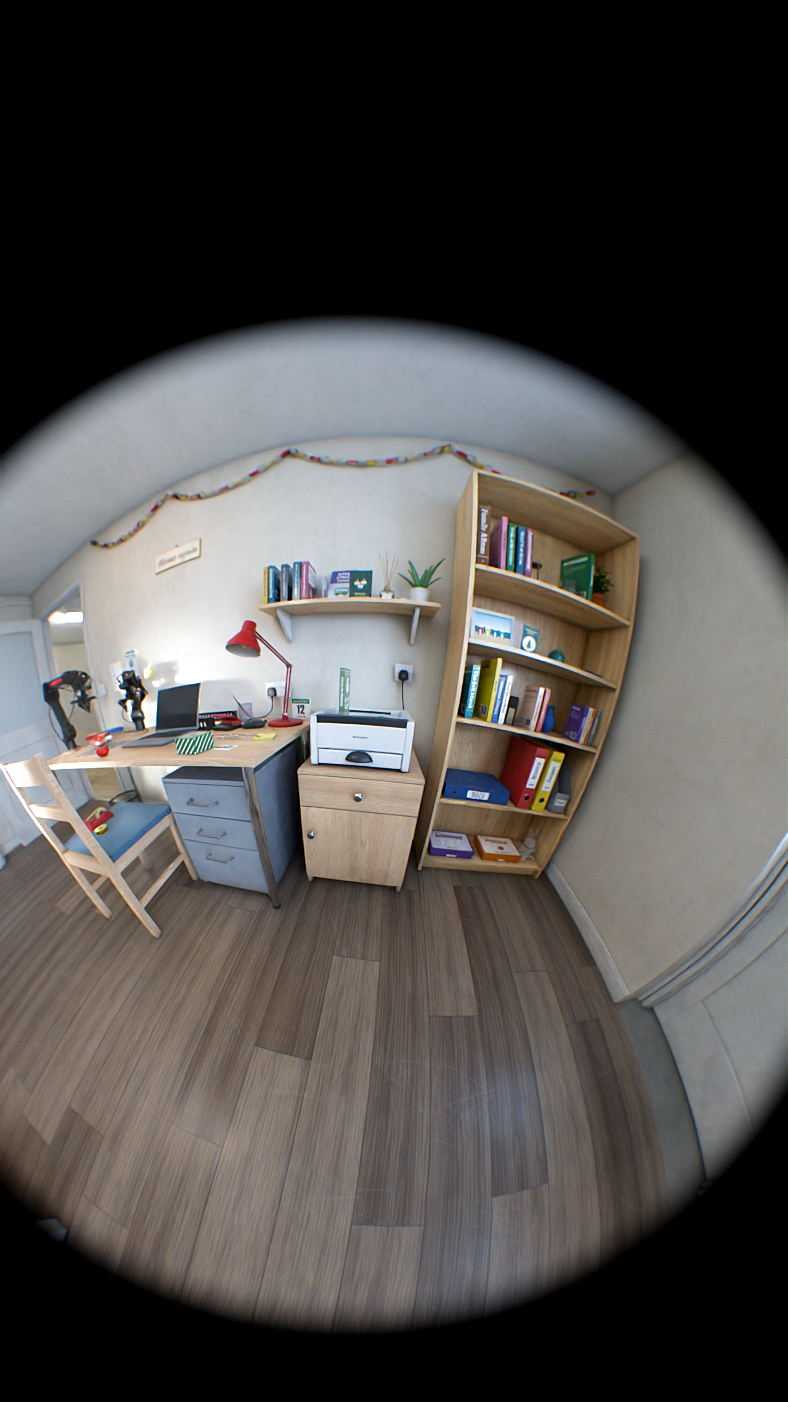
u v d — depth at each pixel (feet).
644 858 2.061
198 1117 1.185
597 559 1.610
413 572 2.322
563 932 3.083
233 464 1.443
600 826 2.976
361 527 2.265
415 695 3.721
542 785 3.220
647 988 1.683
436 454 1.255
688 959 1.267
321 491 1.898
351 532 2.328
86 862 2.108
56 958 2.036
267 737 2.656
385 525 2.208
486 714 2.945
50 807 1.586
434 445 1.154
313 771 2.933
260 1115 1.340
